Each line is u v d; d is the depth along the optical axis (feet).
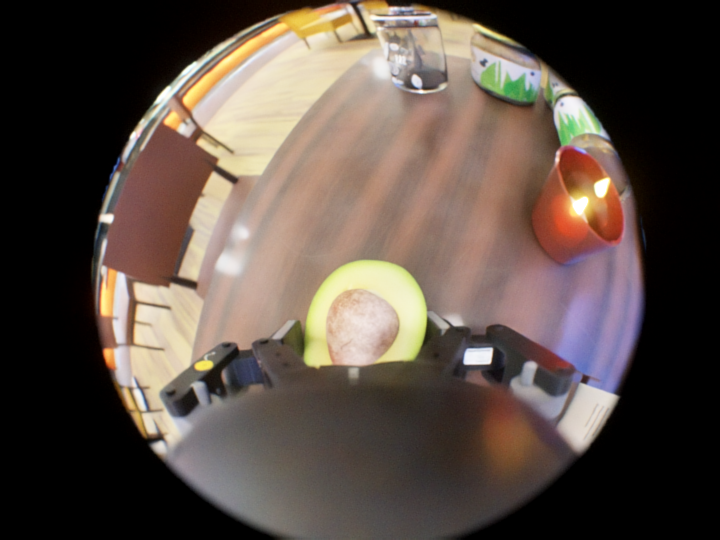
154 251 1.426
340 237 0.602
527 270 0.472
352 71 0.763
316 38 5.895
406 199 0.577
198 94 6.586
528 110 0.530
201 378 0.202
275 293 0.622
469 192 0.540
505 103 0.557
